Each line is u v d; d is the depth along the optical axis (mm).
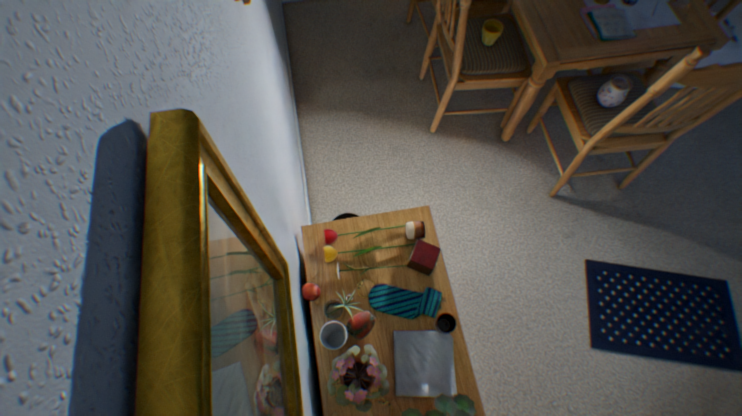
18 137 201
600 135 1808
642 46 1793
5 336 175
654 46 1795
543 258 2165
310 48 2732
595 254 2183
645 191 2353
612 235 2232
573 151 2453
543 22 1836
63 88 243
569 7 1882
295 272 1244
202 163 359
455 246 2178
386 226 1418
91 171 258
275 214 1024
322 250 1374
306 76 2631
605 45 1789
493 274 2120
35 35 226
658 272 2141
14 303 183
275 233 974
